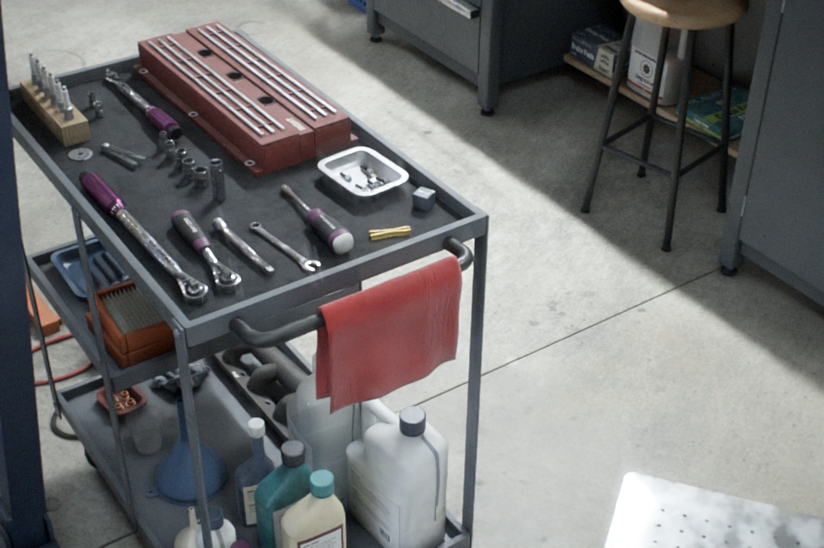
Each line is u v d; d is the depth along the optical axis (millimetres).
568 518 2417
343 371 1613
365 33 4298
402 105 3853
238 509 2167
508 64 3782
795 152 2761
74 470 2518
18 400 1894
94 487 2478
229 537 1989
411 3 3931
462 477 2508
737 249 3040
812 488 2489
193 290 1591
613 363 2812
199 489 1702
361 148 1893
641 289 3051
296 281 1605
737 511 1369
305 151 1893
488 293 3033
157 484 2237
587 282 3074
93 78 2131
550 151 3618
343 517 1994
